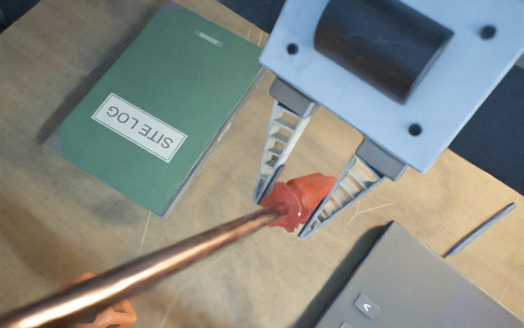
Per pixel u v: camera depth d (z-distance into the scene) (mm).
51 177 578
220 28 658
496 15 165
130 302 527
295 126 246
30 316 81
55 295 90
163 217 555
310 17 200
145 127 591
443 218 590
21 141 594
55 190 572
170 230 562
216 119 602
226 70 631
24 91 622
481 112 1527
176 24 656
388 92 184
